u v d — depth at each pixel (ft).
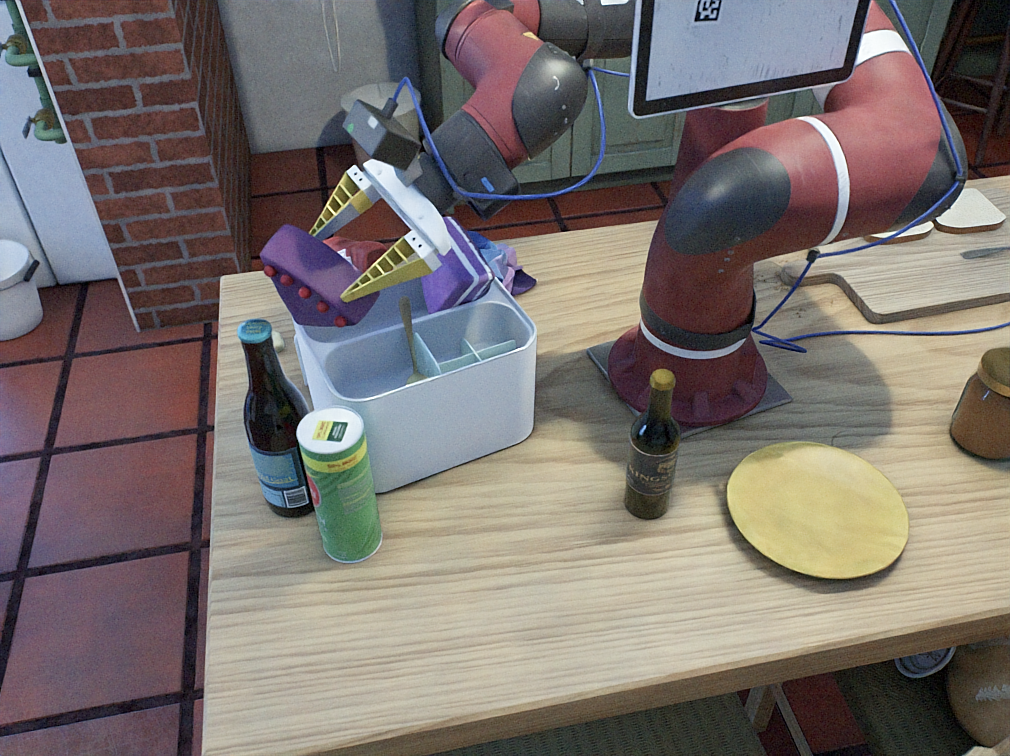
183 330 8.325
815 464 3.611
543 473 3.652
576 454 3.725
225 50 9.626
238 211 8.657
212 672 3.028
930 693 4.031
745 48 2.973
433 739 2.934
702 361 3.709
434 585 3.268
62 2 6.403
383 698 2.951
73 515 6.750
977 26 11.501
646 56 2.875
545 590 3.245
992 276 4.464
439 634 3.121
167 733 5.500
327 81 10.334
